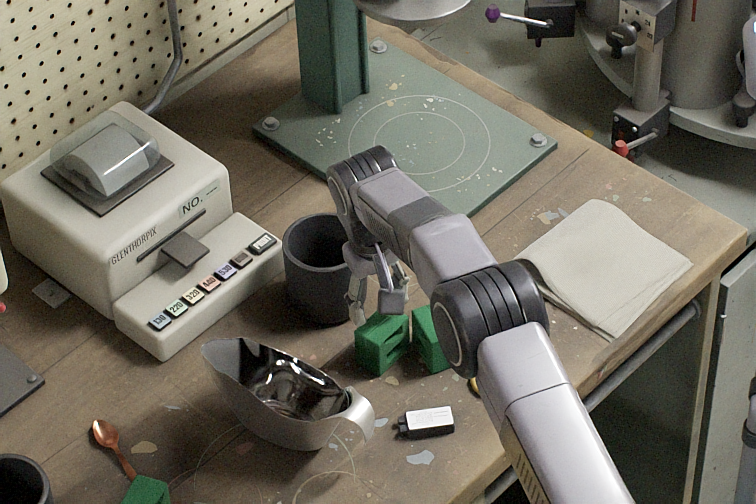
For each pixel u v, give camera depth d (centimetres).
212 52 238.5
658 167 246.6
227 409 203.1
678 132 251.0
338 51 226.8
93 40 221.0
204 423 201.9
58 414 203.2
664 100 238.5
